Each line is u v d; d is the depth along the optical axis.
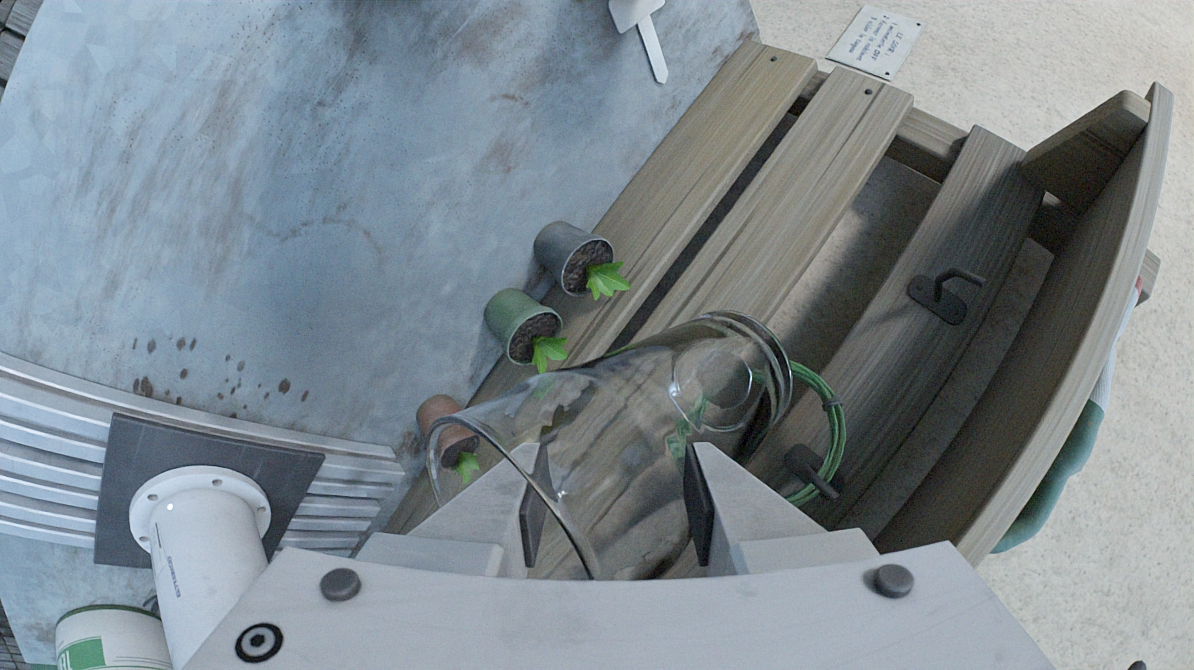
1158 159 0.115
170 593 0.180
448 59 0.263
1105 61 0.258
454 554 0.074
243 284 0.254
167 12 0.130
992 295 0.259
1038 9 0.311
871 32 0.430
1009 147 0.264
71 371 0.176
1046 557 0.241
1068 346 0.152
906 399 0.279
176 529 0.211
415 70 0.253
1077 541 0.227
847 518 0.347
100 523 0.193
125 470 0.200
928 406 0.270
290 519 0.337
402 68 0.247
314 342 0.319
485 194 0.352
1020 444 0.151
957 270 0.226
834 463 0.268
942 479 0.247
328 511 0.374
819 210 0.345
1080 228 0.218
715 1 0.368
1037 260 0.301
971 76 0.359
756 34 0.432
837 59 0.447
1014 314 0.307
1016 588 0.248
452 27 0.250
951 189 0.289
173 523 0.213
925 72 0.390
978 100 0.352
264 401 0.311
